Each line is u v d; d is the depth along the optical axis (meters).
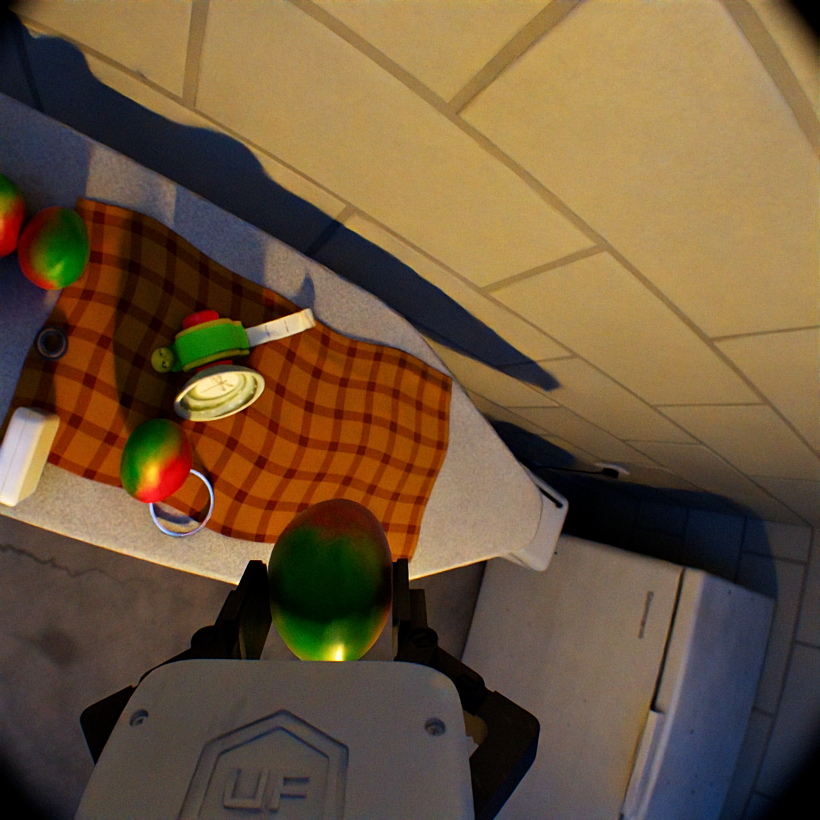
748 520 1.520
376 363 0.631
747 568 1.471
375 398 0.630
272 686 0.128
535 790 1.248
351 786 0.101
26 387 0.441
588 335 0.705
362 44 0.361
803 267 0.399
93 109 0.558
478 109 0.383
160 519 0.503
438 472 0.676
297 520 0.217
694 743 1.073
